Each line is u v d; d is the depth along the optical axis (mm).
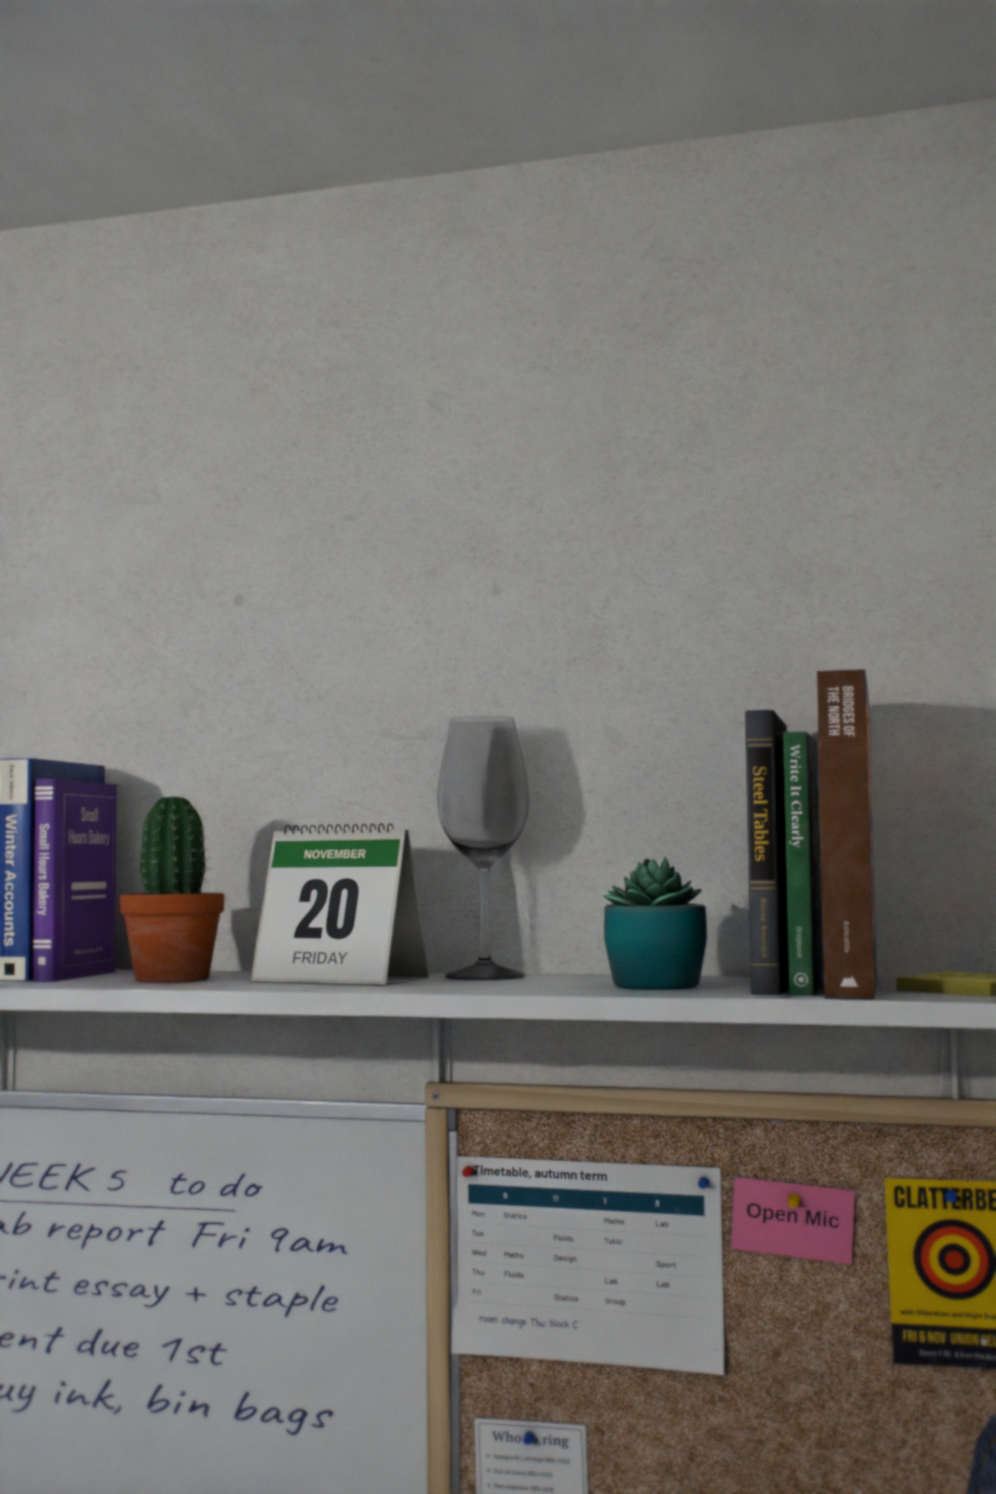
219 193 1462
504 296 1400
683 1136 1299
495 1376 1328
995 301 1285
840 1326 1256
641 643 1346
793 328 1328
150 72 1238
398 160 1396
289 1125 1395
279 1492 1375
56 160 1391
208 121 1320
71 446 1509
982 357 1285
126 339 1501
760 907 1128
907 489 1294
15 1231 1460
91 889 1380
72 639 1495
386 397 1425
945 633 1279
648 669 1343
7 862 1338
